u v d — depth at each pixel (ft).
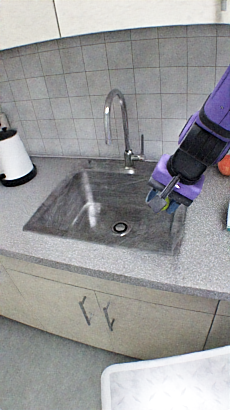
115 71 3.096
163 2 1.650
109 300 2.881
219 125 1.102
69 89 3.436
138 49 2.846
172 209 1.762
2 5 1.966
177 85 2.975
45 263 2.546
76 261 2.421
